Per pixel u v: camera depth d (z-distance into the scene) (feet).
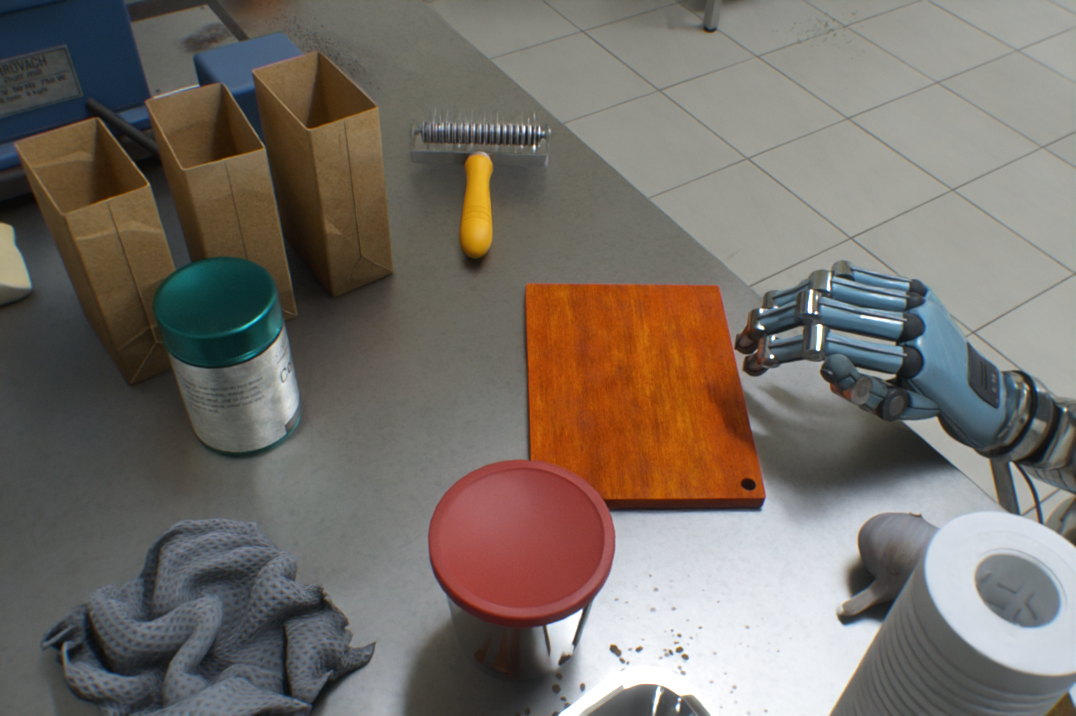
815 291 2.067
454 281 2.575
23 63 2.520
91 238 1.979
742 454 2.192
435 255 2.639
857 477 2.213
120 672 1.739
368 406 2.273
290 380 2.134
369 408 2.269
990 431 2.195
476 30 8.653
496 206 2.795
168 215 2.688
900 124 8.021
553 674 1.856
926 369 2.032
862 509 2.155
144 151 2.770
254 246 2.244
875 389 2.020
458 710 1.799
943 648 1.077
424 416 2.262
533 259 2.651
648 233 2.752
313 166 2.217
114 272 2.060
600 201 2.838
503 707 1.808
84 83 2.644
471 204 2.656
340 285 2.490
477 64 3.301
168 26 3.120
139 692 1.705
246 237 2.216
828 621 1.965
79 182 2.199
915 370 2.024
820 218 7.124
